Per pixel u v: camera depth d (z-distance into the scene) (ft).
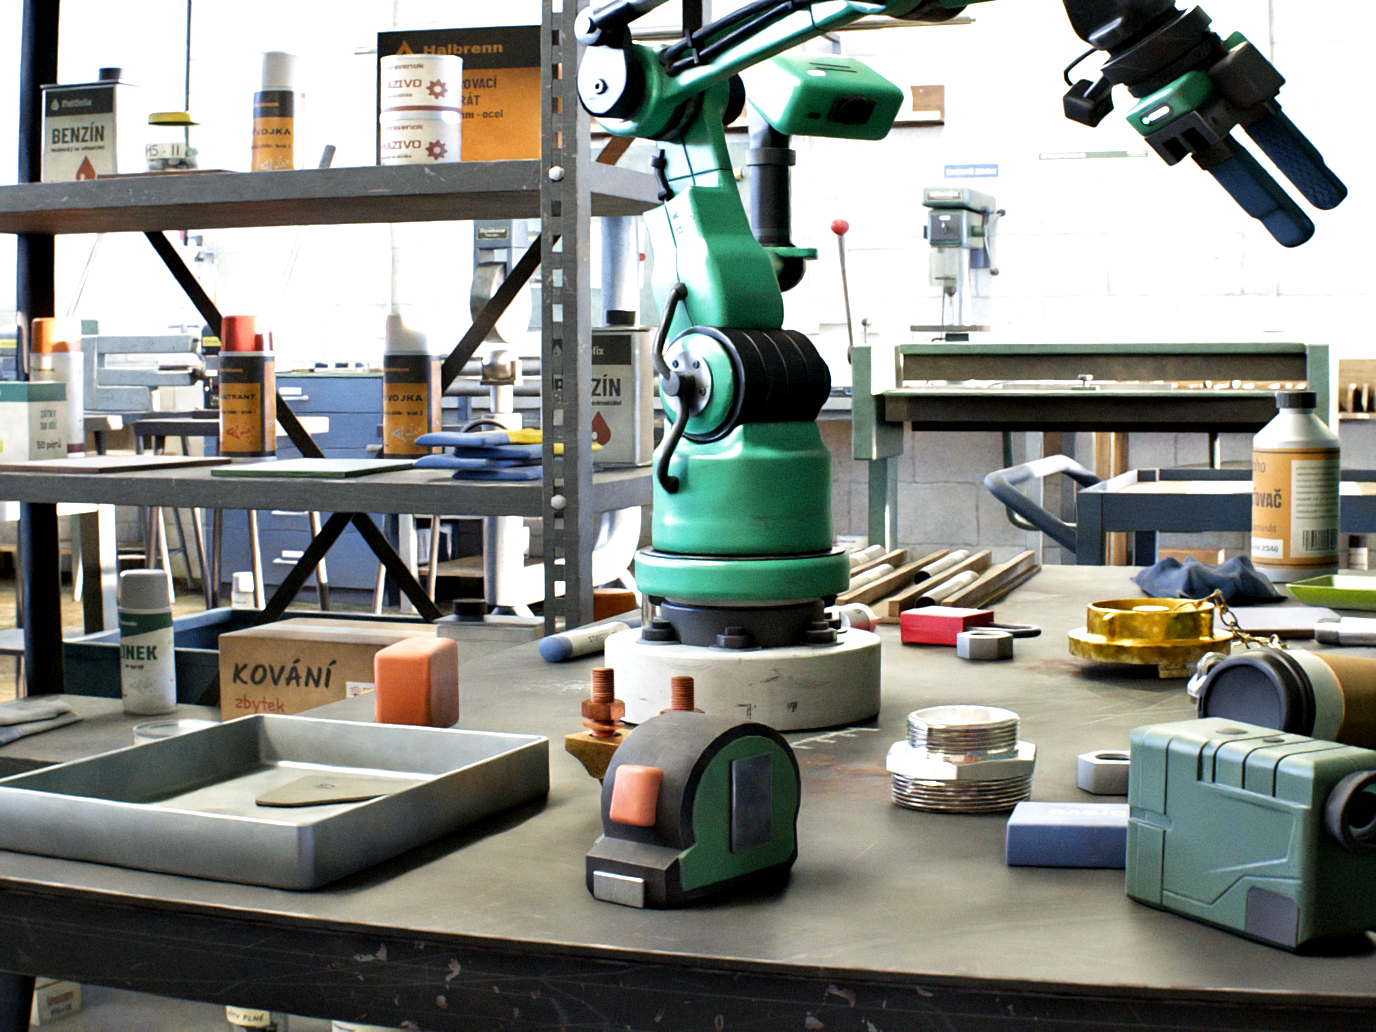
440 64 7.352
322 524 24.811
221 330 8.553
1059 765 3.239
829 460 3.719
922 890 2.475
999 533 24.408
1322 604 5.151
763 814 2.504
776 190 4.823
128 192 7.160
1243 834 2.215
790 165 4.843
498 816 2.901
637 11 3.705
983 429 18.033
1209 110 3.105
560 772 3.220
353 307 26.890
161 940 2.424
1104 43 3.163
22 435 7.963
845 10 3.444
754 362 3.640
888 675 4.199
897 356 17.932
